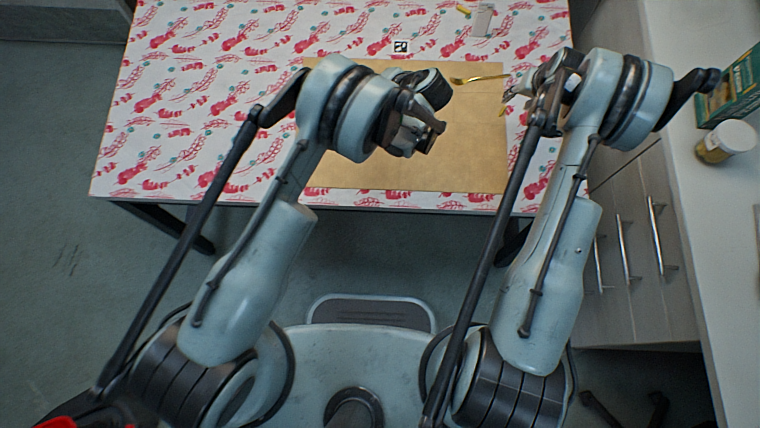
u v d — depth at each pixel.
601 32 1.486
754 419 0.874
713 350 0.914
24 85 2.199
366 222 1.951
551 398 0.457
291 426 0.654
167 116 1.255
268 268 0.482
